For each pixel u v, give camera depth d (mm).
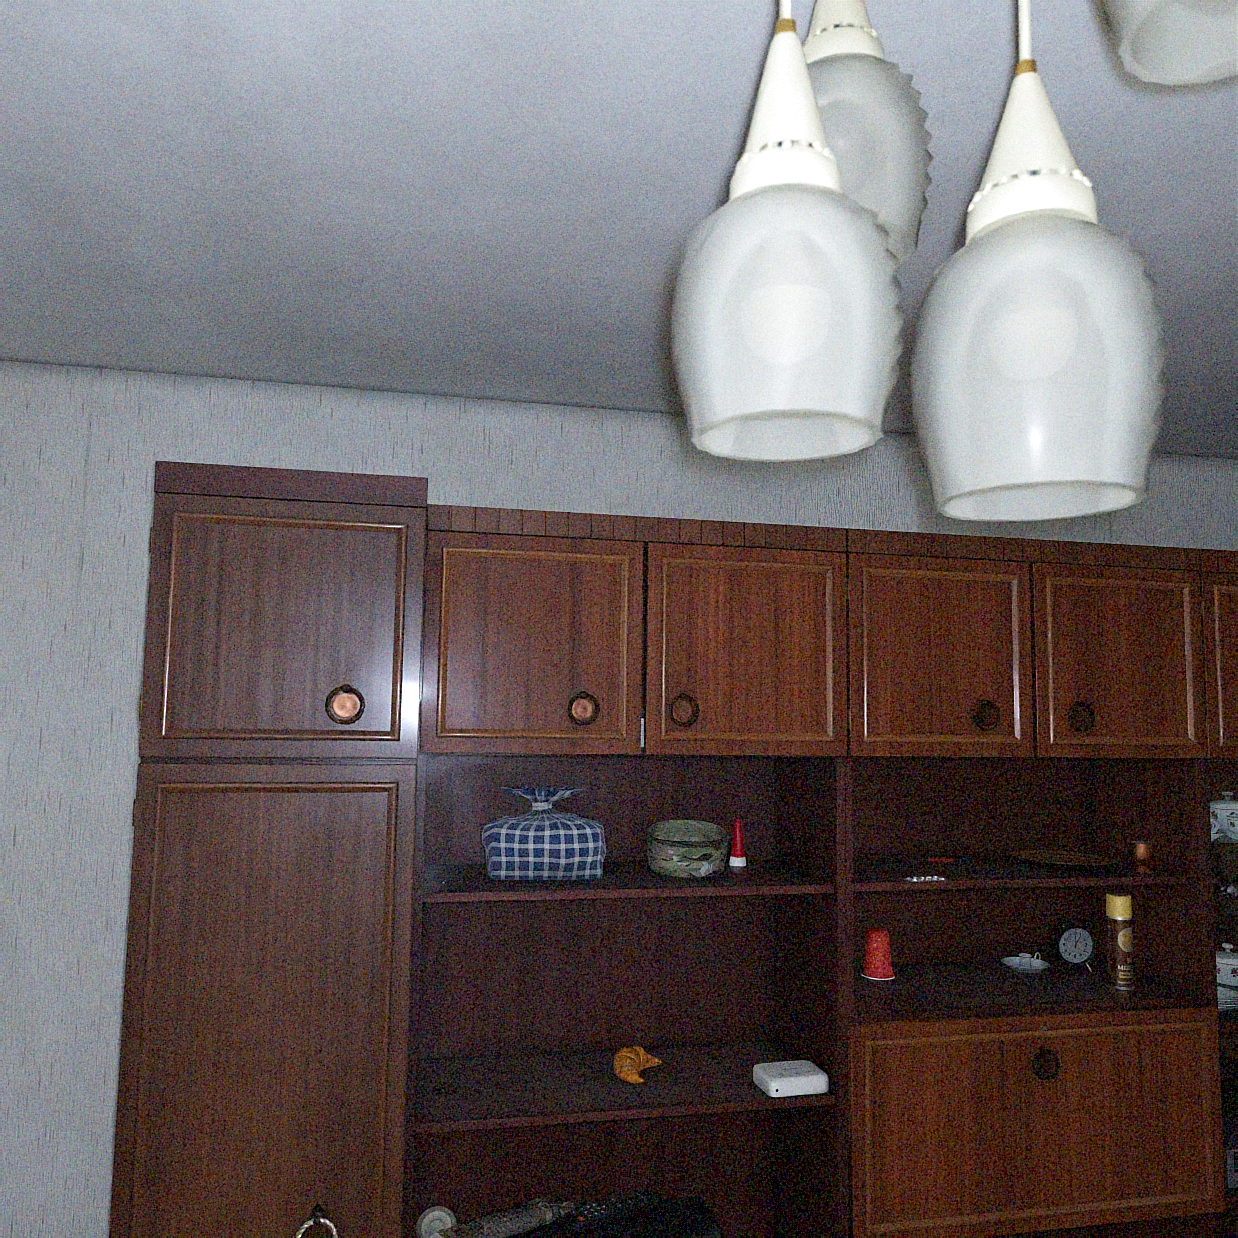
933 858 2399
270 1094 1582
